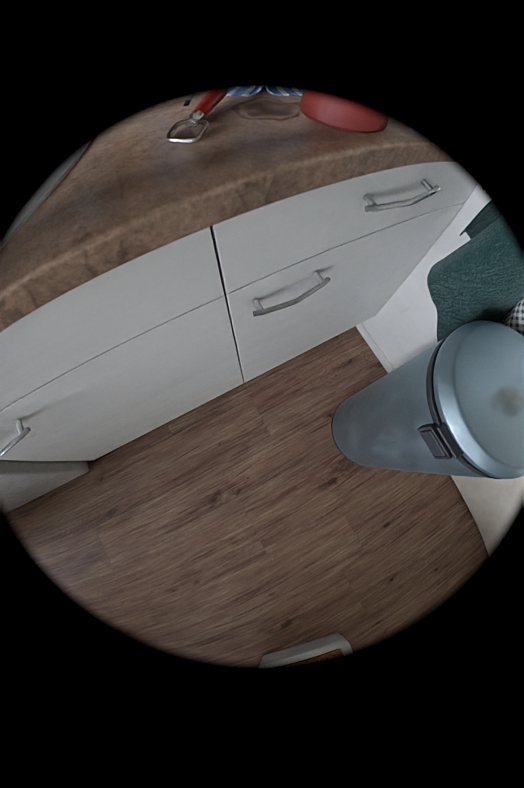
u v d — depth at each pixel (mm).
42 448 539
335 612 829
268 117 249
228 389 889
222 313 439
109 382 450
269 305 497
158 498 947
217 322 457
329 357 1115
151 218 204
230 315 462
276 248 356
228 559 888
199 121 233
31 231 200
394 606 827
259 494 955
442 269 507
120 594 837
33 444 497
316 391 1071
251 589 857
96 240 196
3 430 387
